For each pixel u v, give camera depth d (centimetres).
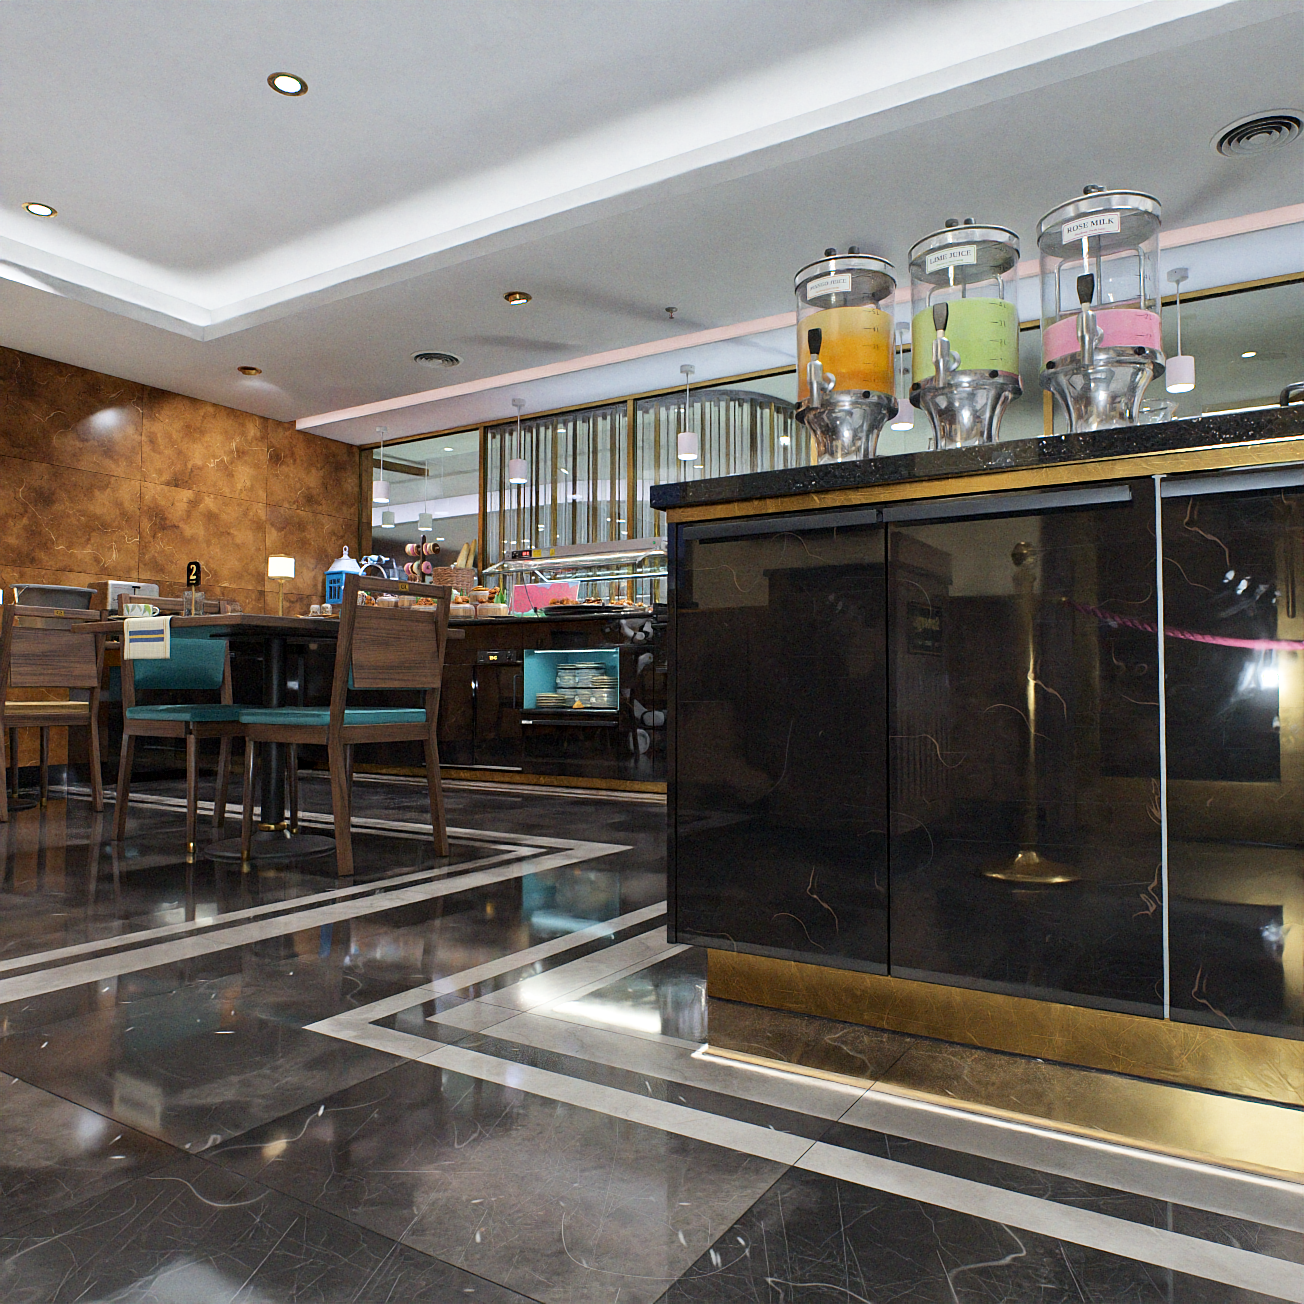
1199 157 343.5
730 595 166.1
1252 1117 123.3
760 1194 104.8
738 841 163.7
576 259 428.9
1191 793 128.8
